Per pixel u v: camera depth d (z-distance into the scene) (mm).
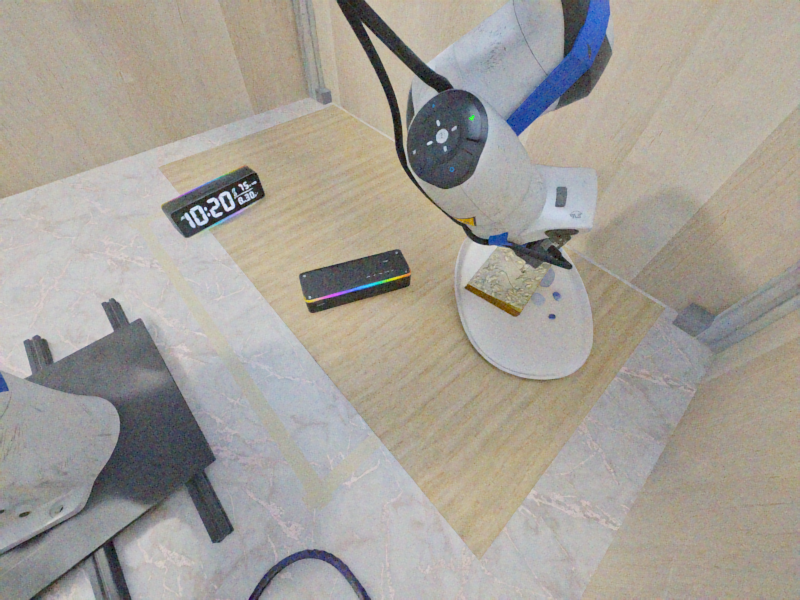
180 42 808
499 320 588
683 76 447
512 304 577
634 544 370
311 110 1057
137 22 738
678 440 460
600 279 662
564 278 651
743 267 511
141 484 411
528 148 670
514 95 278
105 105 786
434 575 387
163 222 731
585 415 500
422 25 699
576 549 405
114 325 550
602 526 420
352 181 834
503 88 276
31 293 609
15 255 663
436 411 498
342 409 498
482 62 273
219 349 552
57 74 705
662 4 426
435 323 590
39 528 375
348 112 1055
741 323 527
